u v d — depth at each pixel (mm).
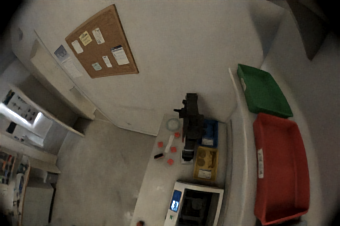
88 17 274
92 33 366
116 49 475
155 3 246
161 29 358
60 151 1838
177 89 708
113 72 661
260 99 253
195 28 324
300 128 149
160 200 576
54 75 1109
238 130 608
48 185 1121
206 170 651
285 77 207
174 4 243
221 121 916
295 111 172
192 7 242
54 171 1311
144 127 1617
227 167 620
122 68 614
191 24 311
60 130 2277
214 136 783
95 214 1073
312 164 86
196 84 622
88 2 194
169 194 595
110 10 259
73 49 459
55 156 1664
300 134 134
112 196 1284
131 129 1884
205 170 652
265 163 130
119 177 1468
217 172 635
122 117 1482
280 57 211
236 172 501
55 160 1643
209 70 503
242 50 337
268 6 117
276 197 110
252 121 221
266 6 122
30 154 931
